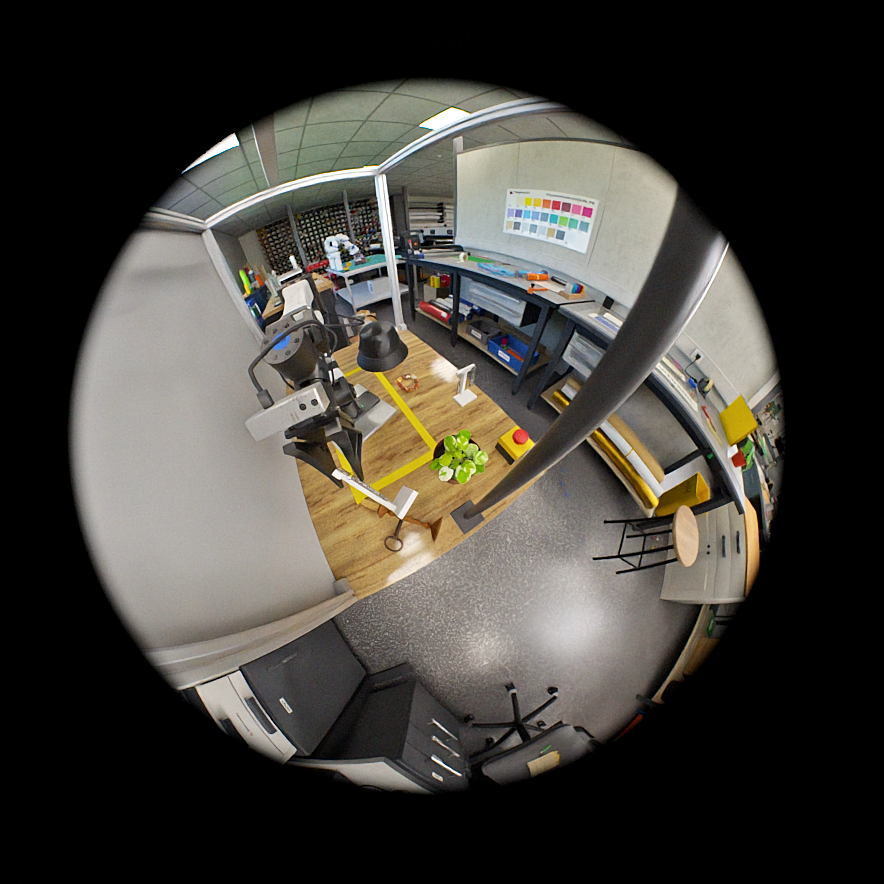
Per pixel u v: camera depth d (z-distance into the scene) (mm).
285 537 275
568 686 354
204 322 206
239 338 370
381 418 551
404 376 640
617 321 761
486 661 596
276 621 121
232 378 302
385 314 2587
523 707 335
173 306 106
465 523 391
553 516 1035
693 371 495
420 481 460
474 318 2039
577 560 857
